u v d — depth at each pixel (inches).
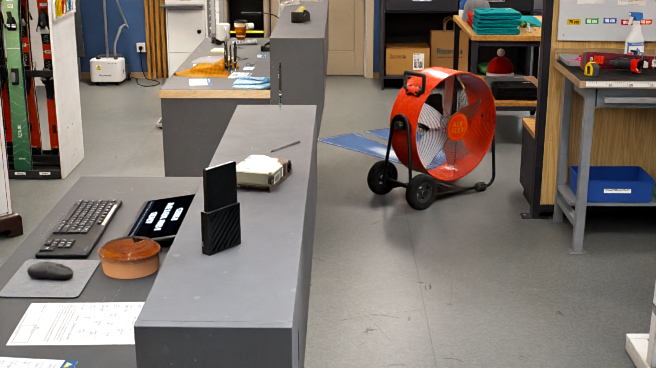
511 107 263.71
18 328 79.91
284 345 59.30
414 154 216.42
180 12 293.14
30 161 239.93
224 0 343.67
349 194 226.88
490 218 210.47
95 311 83.26
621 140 205.21
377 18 358.05
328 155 259.73
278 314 60.73
